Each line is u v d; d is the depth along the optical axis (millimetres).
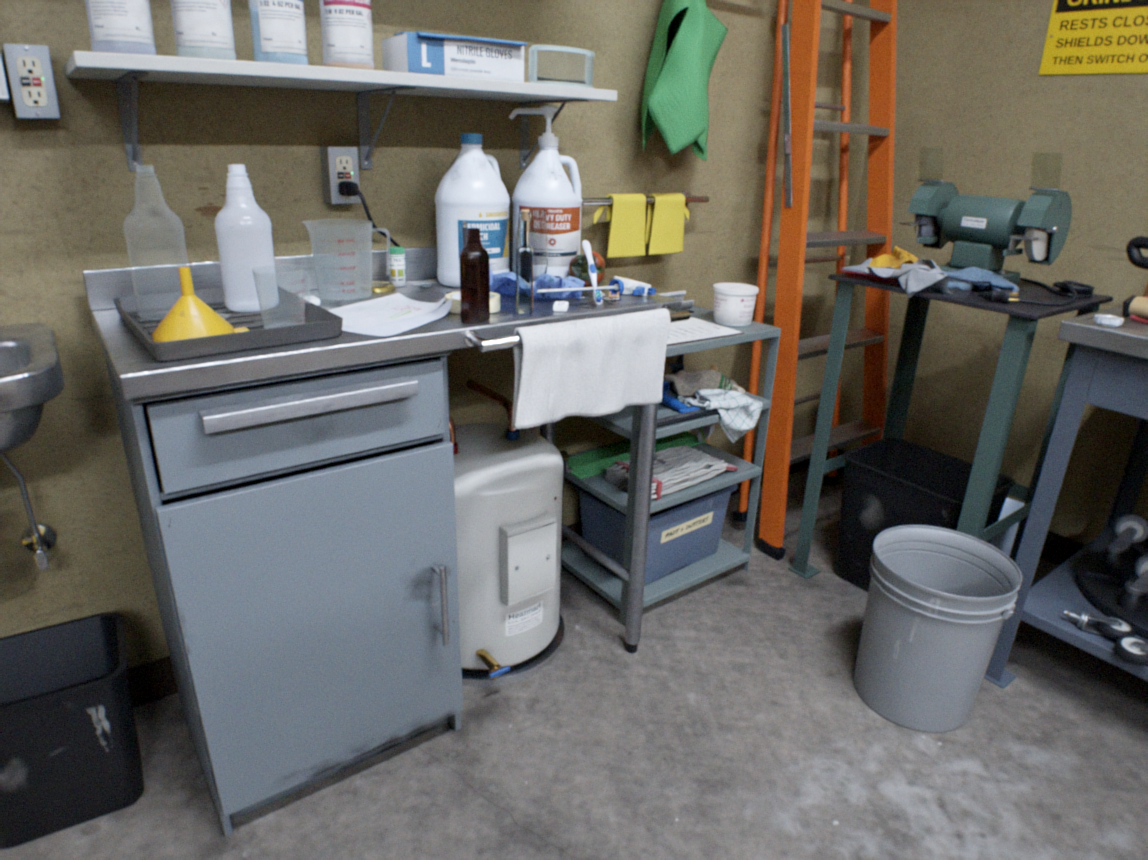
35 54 1094
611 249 1850
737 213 2210
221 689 1160
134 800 1324
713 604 2004
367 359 1113
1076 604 1692
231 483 1089
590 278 1559
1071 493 2174
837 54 2258
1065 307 1572
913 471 2149
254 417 1028
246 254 1190
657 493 1823
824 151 2363
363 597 1270
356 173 1453
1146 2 1780
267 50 1160
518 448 1651
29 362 1140
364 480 1200
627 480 1853
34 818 1224
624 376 1335
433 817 1336
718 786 1424
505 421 1930
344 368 1122
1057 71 1977
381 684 1353
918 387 2513
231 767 1215
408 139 1542
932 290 1703
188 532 1052
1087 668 1778
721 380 2007
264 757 1248
